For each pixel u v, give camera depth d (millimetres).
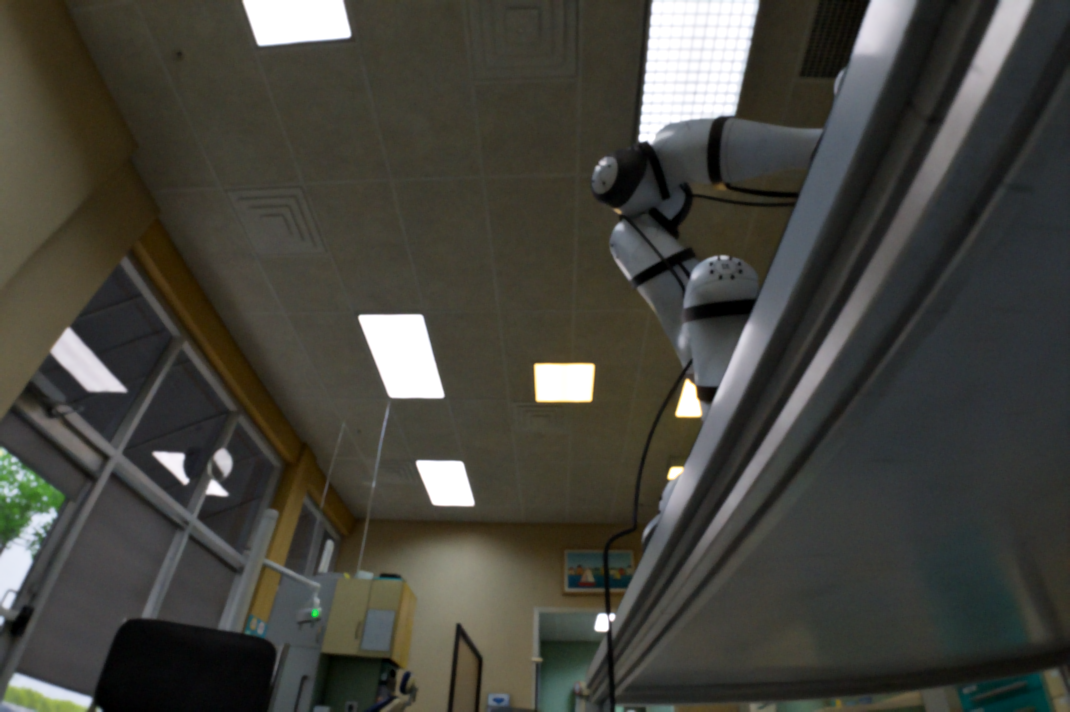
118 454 3419
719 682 1095
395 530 7340
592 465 6089
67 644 2915
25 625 2559
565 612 6504
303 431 5780
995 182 162
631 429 5503
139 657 1271
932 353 278
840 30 2612
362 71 2903
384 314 4351
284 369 4959
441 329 4467
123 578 3456
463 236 3744
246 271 4050
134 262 3599
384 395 5205
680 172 887
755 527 364
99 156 2930
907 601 641
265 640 1366
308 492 6299
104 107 2943
